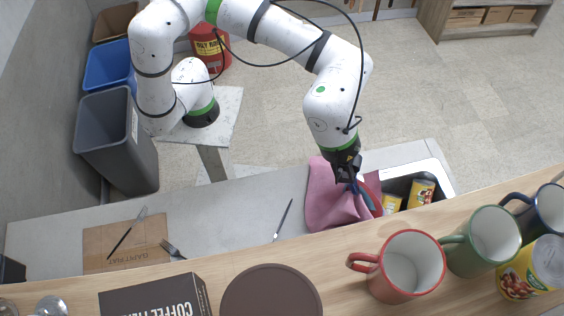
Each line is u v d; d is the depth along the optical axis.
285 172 1.112
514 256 0.376
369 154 1.137
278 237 1.001
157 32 0.695
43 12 1.513
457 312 0.434
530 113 2.331
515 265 0.405
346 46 0.752
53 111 1.558
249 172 2.131
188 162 2.198
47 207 1.356
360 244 0.496
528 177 0.539
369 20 2.878
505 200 0.457
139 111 0.987
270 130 2.306
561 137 2.207
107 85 1.791
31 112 1.344
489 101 2.396
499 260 0.417
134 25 0.678
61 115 1.642
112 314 0.384
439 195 1.081
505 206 0.514
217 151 1.485
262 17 0.756
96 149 1.551
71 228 1.025
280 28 0.760
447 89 2.461
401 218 0.514
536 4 2.453
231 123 1.308
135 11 2.256
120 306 0.390
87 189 1.814
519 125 2.274
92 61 1.936
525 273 0.380
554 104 2.378
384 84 2.494
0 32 1.131
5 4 1.169
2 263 0.640
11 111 1.183
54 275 0.940
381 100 2.414
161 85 0.868
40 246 0.990
